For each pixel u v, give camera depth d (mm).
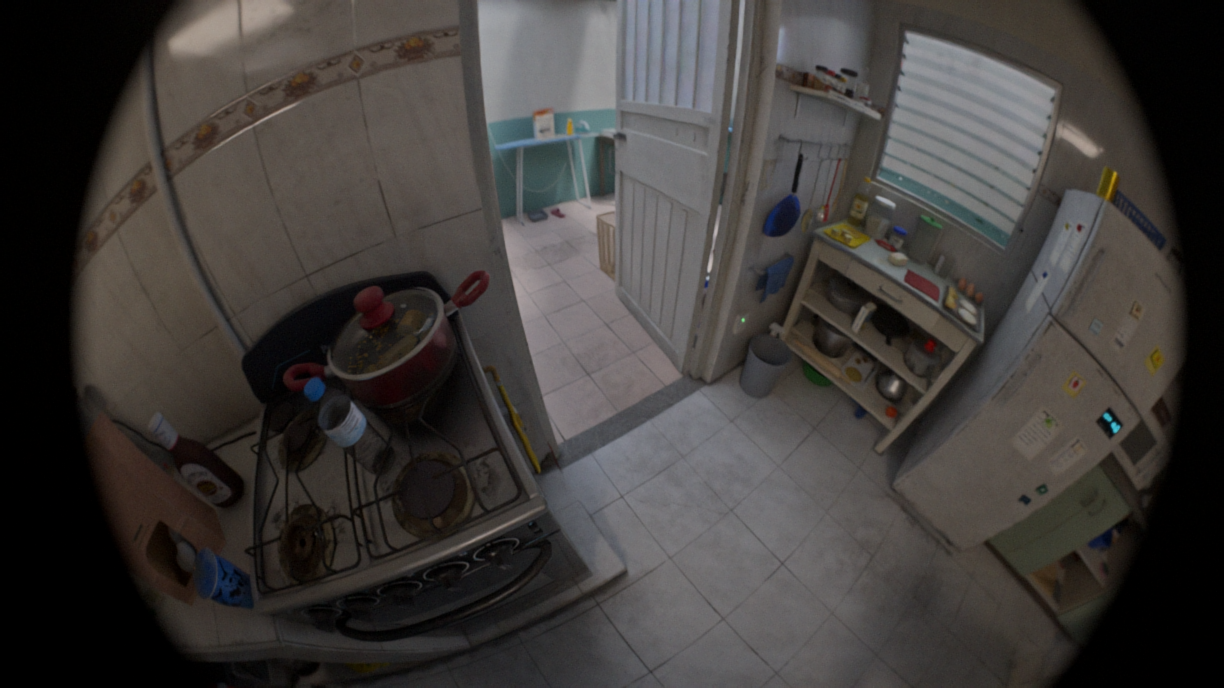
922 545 909
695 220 1289
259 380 365
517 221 3347
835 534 1057
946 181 1619
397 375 362
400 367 361
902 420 1181
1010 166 1085
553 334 2004
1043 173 508
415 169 455
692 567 1022
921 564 840
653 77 1179
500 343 788
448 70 385
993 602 513
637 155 1479
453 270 610
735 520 1164
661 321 1841
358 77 300
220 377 325
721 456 1401
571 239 2990
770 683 622
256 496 256
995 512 609
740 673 674
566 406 1605
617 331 2037
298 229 362
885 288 1104
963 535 741
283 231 343
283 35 166
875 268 1106
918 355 1090
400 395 378
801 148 1055
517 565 435
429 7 293
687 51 947
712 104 940
